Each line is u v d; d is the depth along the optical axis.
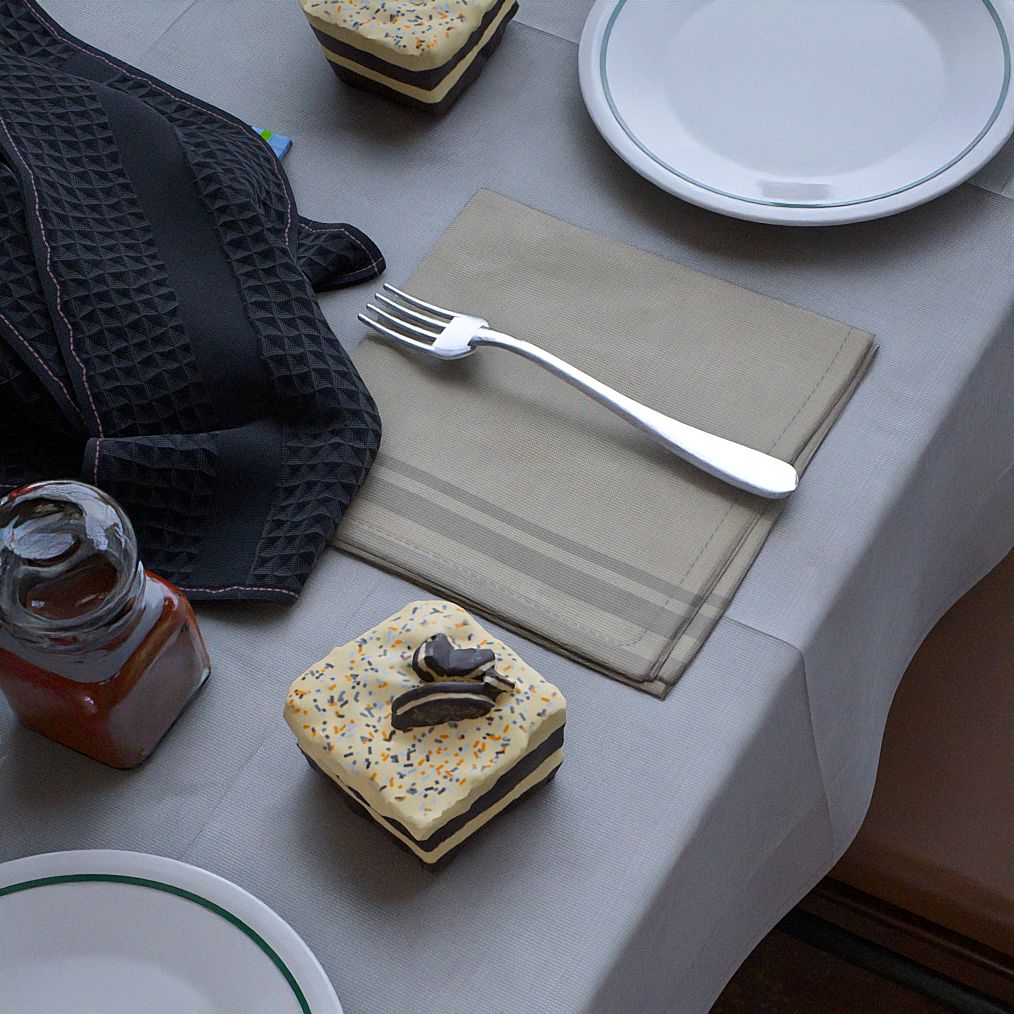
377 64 0.934
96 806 0.795
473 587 0.835
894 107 0.944
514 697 0.763
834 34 0.966
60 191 0.868
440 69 0.930
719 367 0.884
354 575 0.842
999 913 1.101
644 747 0.803
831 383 0.879
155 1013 0.748
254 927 0.752
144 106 0.899
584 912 0.771
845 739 0.898
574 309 0.900
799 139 0.936
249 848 0.786
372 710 0.765
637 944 0.779
